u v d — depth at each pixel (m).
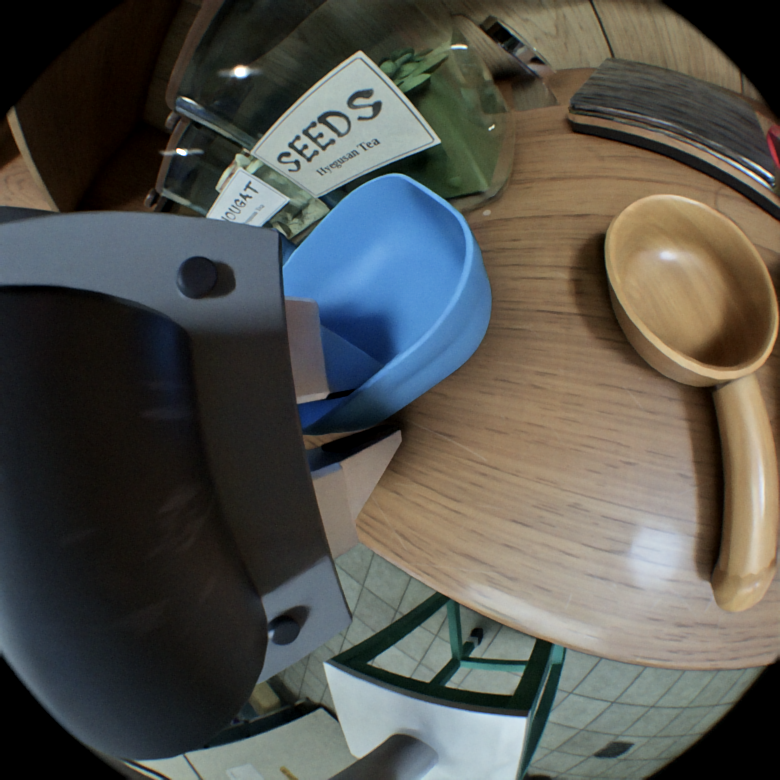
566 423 0.076
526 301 0.093
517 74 0.114
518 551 0.074
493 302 0.101
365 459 0.077
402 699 0.198
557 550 0.067
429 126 0.071
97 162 0.123
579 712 0.293
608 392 0.069
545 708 0.218
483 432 0.093
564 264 0.085
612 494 0.061
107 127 0.088
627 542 0.053
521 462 0.082
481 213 0.114
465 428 0.098
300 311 0.058
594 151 0.077
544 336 0.086
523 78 0.111
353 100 0.062
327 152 0.094
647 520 0.051
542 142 0.097
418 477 0.105
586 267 0.079
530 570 0.070
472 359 0.102
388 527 0.107
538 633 0.059
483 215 0.113
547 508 0.073
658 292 0.058
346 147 0.089
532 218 0.096
